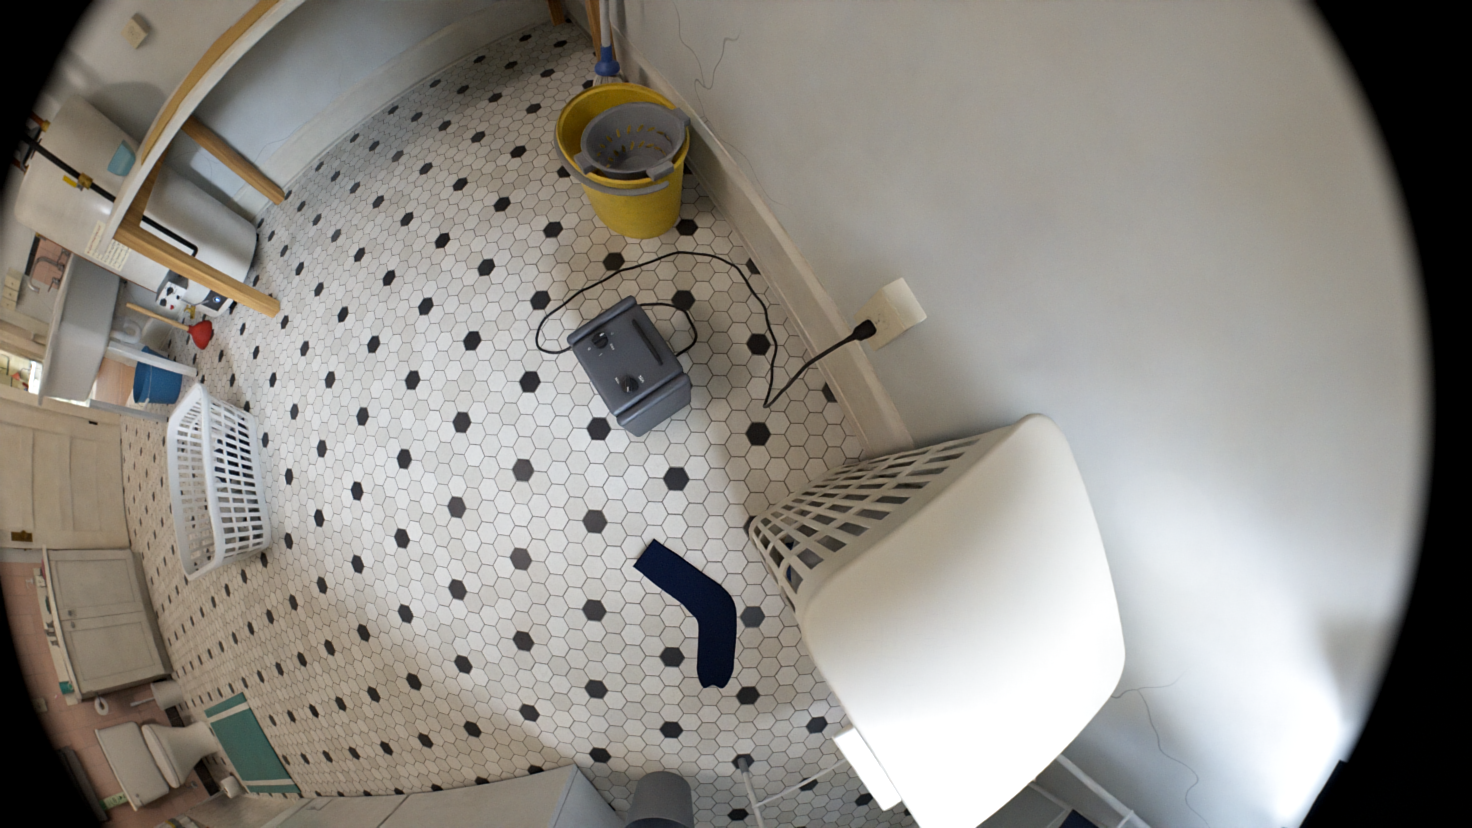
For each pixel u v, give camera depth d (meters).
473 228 1.010
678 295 0.984
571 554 0.881
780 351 0.967
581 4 1.007
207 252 0.711
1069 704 0.271
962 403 0.556
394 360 0.944
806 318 0.917
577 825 0.596
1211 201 0.114
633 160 0.874
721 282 0.992
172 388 0.842
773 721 0.821
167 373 0.802
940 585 0.297
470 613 0.846
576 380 0.946
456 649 0.827
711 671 0.834
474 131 1.076
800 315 0.939
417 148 1.069
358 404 0.921
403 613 0.835
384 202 1.031
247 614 0.777
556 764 0.782
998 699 0.277
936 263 0.473
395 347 0.950
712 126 0.838
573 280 0.986
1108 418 0.302
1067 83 0.180
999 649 0.286
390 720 0.770
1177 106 0.102
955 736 0.271
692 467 0.920
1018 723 0.270
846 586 0.297
